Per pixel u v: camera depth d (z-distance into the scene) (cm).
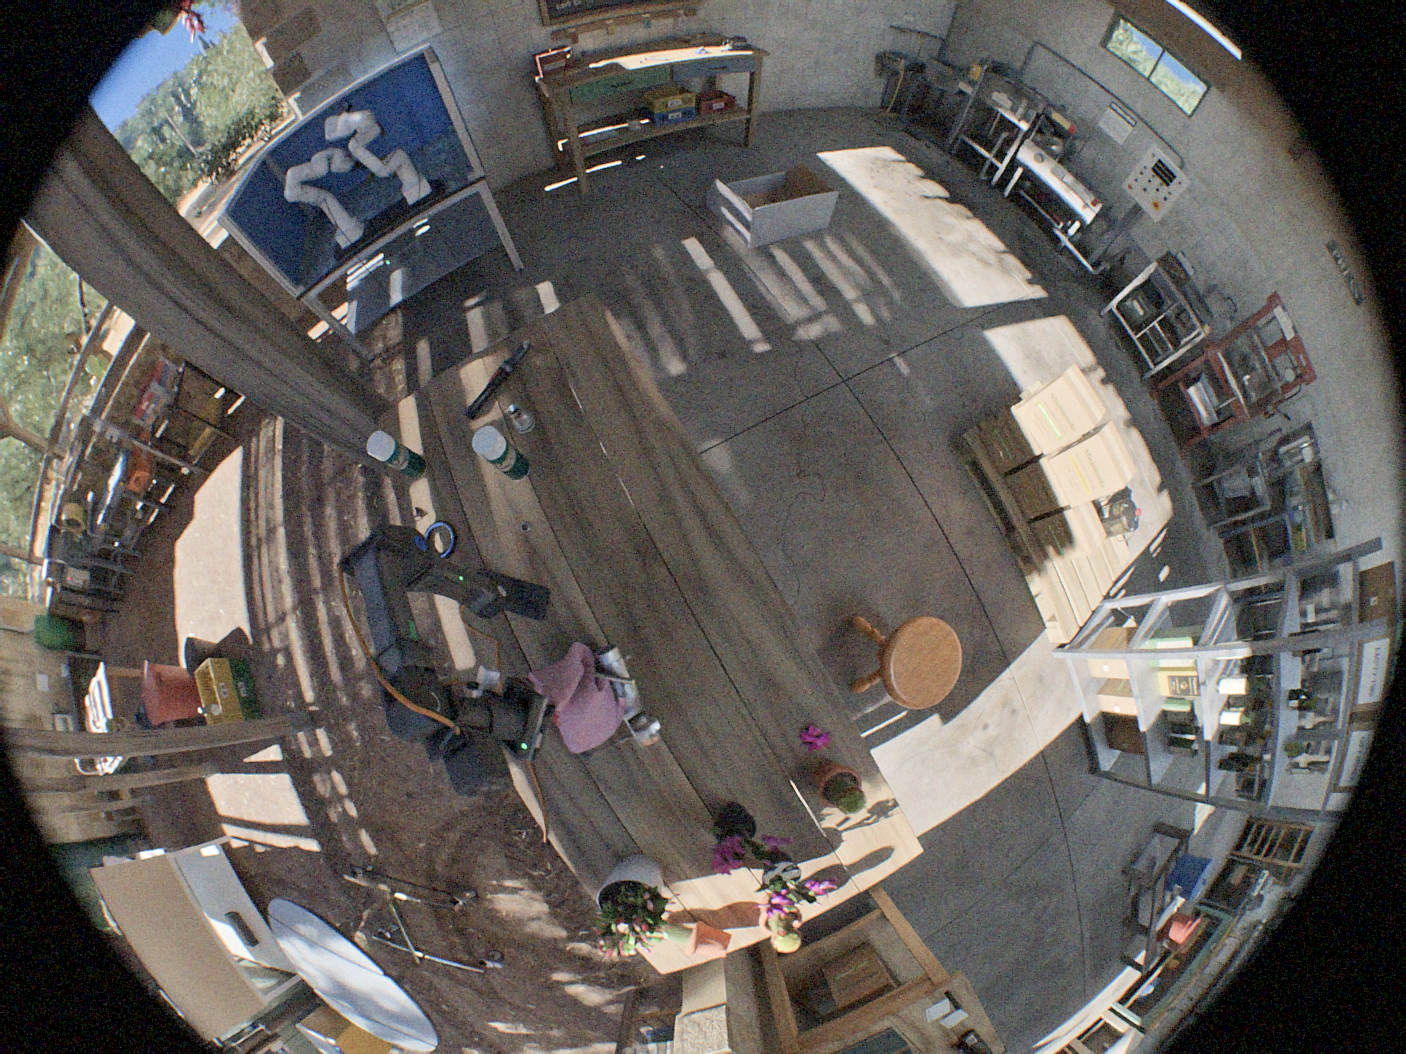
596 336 104.3
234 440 190.0
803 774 77.6
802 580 166.8
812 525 172.3
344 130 87.3
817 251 211.8
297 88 75.5
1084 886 107.1
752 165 236.5
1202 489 171.7
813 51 202.5
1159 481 174.3
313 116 94.2
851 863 70.8
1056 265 221.2
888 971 93.2
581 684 68.2
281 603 164.9
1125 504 135.0
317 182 135.0
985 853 128.1
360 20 62.8
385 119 129.9
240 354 56.8
